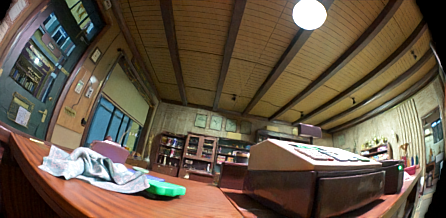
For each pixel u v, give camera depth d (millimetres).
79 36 1079
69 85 1132
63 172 131
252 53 2267
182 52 2507
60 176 130
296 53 1876
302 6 853
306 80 2562
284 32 1701
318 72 2238
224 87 3472
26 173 73
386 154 1976
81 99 1409
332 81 2320
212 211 243
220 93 3541
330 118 3812
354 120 3405
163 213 182
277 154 332
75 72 1187
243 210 271
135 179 280
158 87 3967
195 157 3916
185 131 4434
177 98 4496
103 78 1819
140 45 2377
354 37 1227
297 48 1780
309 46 1780
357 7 787
